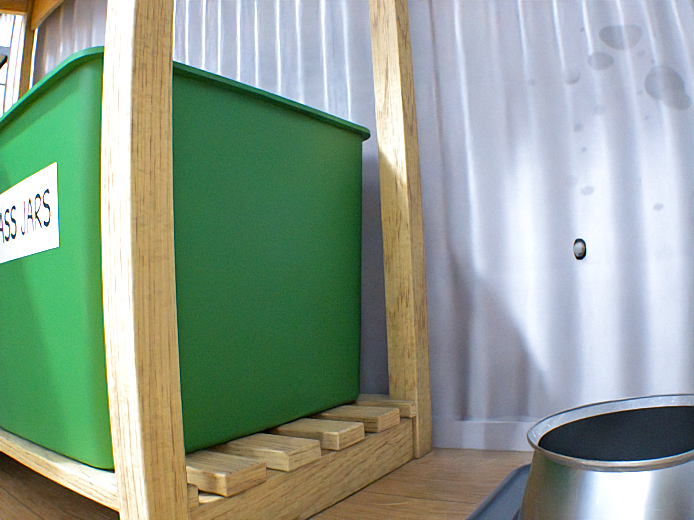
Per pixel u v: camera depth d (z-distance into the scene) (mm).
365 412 560
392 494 495
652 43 490
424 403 611
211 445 451
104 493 350
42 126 407
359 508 467
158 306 337
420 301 614
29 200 421
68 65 370
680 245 482
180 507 339
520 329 600
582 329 560
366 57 704
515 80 590
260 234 500
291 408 532
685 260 479
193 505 350
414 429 599
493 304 608
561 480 304
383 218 620
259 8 797
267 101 507
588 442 412
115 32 338
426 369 618
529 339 588
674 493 250
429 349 651
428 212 655
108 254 337
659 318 509
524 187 588
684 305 480
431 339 651
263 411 500
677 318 485
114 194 333
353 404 631
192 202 436
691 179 480
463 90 619
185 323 429
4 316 465
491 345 607
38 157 411
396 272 612
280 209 523
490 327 608
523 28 576
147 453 322
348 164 616
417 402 598
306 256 554
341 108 715
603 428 411
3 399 481
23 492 490
